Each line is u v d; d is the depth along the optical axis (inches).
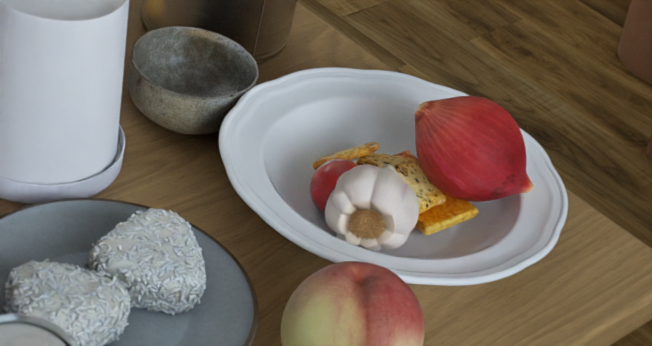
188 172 45.92
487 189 44.24
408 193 42.66
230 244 43.75
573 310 44.50
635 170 102.51
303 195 45.43
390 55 107.57
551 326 43.76
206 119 46.01
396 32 110.10
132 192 44.68
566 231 47.36
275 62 51.42
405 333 38.58
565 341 43.38
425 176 45.59
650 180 101.95
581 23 116.33
